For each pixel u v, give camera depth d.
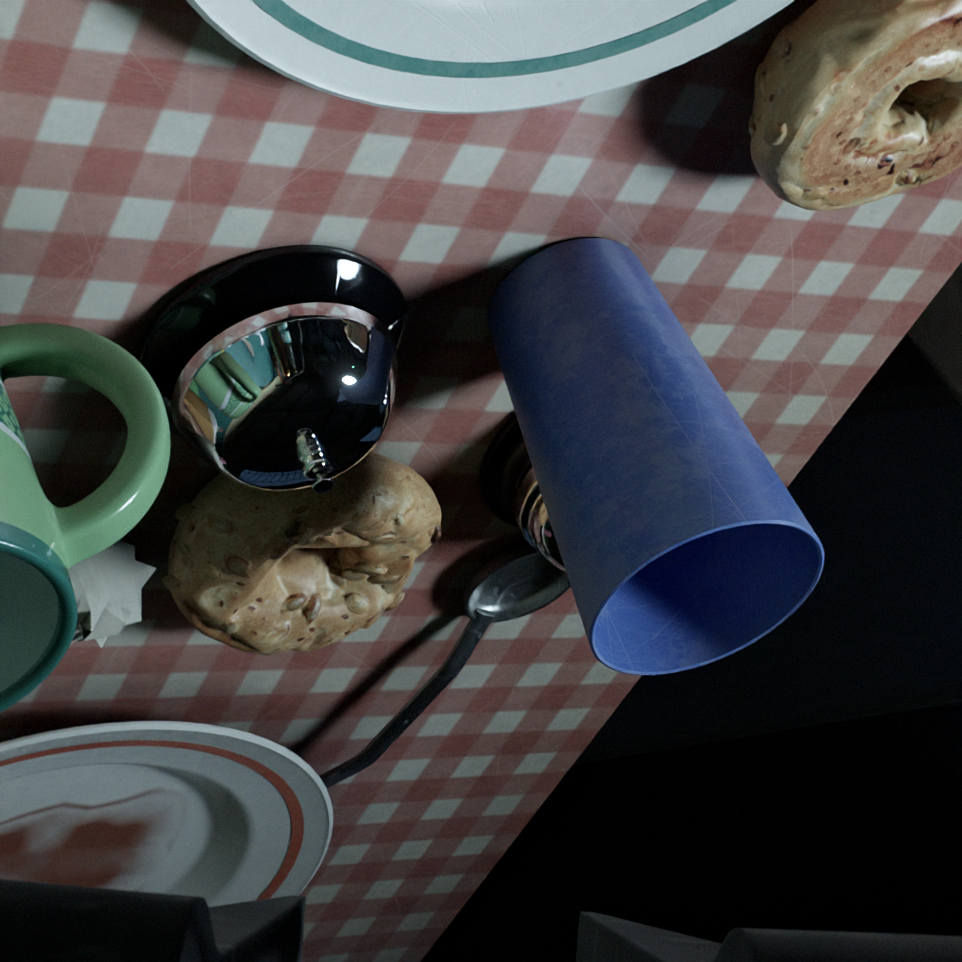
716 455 0.648
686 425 0.655
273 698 0.855
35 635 0.593
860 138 0.665
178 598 0.746
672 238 0.722
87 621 0.713
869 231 0.753
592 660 0.914
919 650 1.755
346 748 0.903
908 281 0.783
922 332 1.206
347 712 0.882
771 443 0.834
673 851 2.933
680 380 0.668
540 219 0.693
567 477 0.663
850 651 1.718
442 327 0.718
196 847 0.915
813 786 2.921
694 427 0.655
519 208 0.686
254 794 0.874
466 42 0.602
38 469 0.706
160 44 0.589
